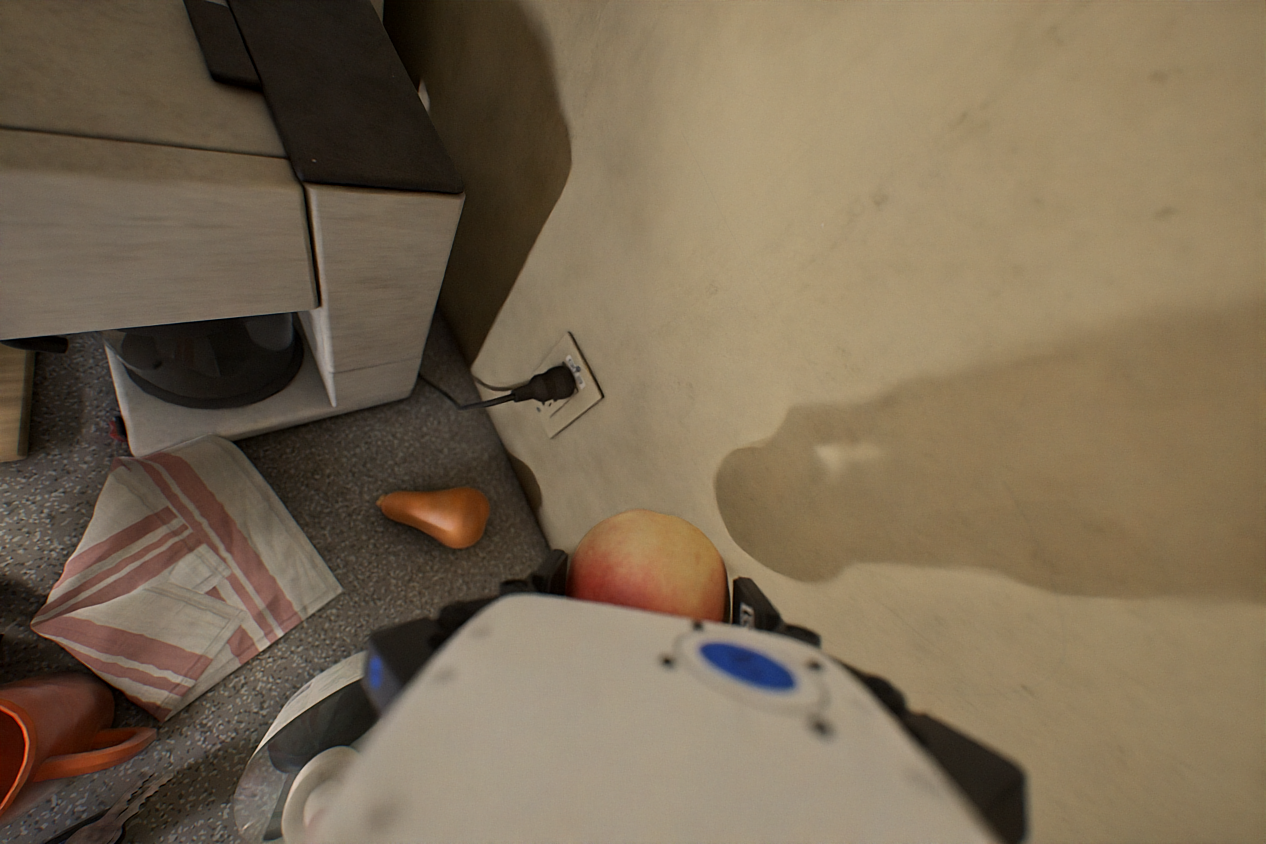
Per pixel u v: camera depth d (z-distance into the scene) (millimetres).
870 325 174
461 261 481
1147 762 144
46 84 153
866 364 179
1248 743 126
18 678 273
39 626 276
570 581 174
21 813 224
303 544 380
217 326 280
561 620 96
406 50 445
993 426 152
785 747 58
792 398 210
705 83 201
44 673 276
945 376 159
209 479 366
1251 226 103
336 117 210
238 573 349
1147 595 134
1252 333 107
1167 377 119
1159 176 112
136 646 298
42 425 330
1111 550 137
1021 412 145
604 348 318
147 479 346
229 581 344
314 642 356
